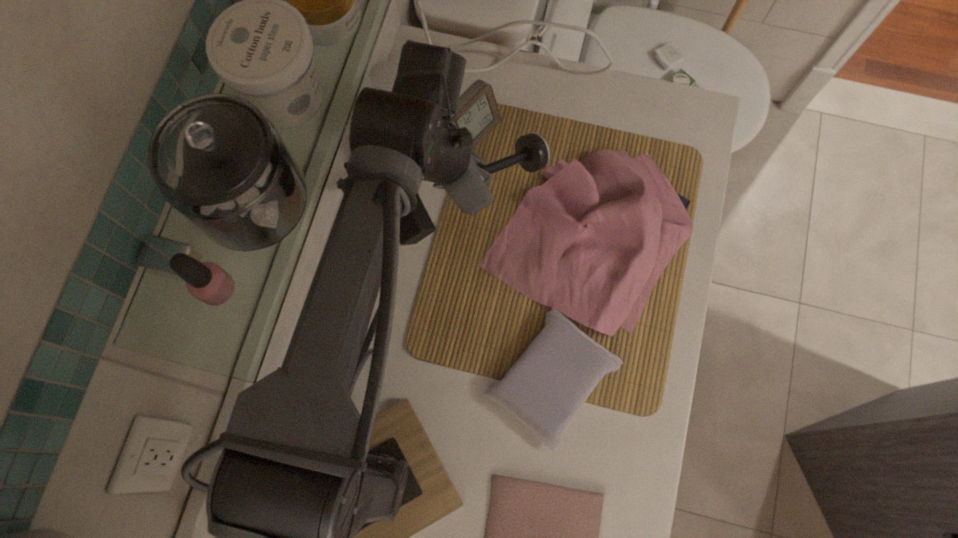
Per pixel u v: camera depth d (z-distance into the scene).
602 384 0.860
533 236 0.919
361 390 0.865
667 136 0.970
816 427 1.572
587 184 0.908
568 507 0.809
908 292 1.778
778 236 1.830
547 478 0.830
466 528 0.813
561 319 0.861
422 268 0.914
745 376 1.717
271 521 0.397
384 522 0.800
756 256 1.814
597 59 1.467
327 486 0.398
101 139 0.462
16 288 0.418
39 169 0.413
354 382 0.610
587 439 0.843
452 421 0.852
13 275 0.413
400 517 0.801
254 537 0.406
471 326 0.885
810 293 1.780
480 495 0.825
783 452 1.659
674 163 0.952
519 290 0.897
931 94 1.958
